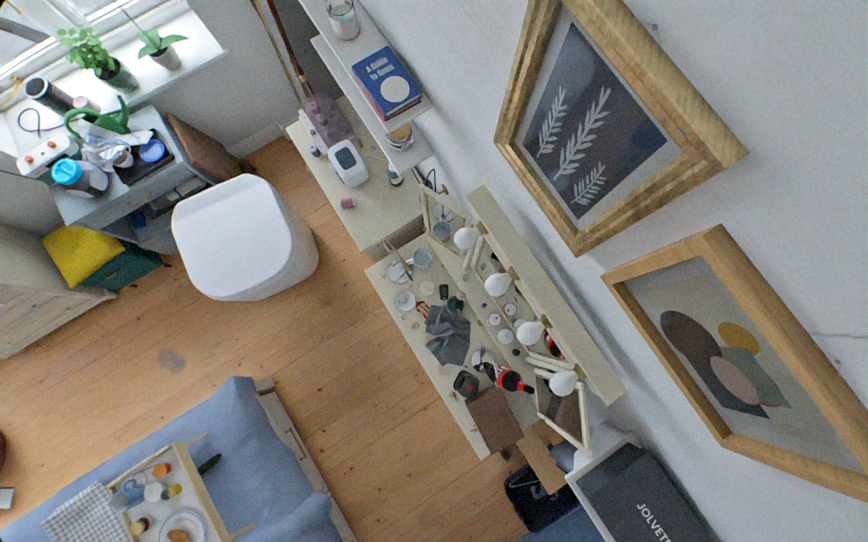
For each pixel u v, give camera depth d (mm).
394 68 1038
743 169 359
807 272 360
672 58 360
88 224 1840
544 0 431
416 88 1028
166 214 2191
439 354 1680
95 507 1712
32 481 2282
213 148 2160
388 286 1735
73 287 2044
